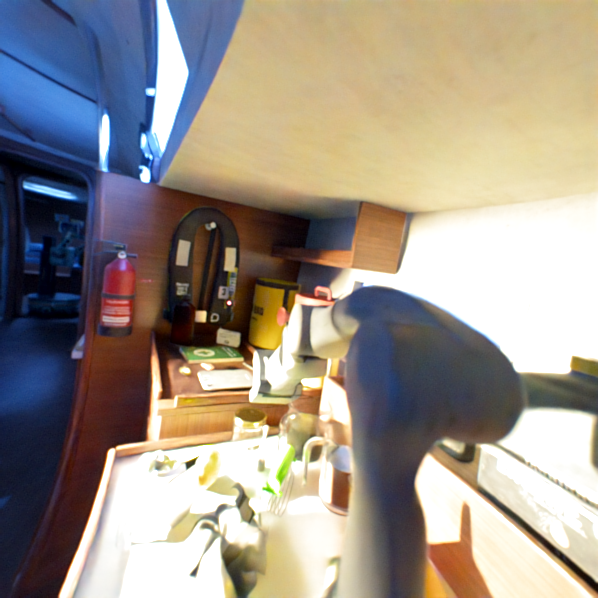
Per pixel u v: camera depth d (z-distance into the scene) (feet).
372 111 1.348
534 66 1.067
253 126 1.717
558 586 1.605
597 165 1.784
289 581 1.770
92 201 11.346
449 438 0.547
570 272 2.164
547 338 2.197
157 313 4.674
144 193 4.355
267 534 1.840
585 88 1.192
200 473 2.138
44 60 5.424
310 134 1.699
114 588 1.717
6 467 6.428
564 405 1.616
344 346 1.226
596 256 2.100
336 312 0.952
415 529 0.601
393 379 0.495
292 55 1.075
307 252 4.083
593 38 1.018
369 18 0.904
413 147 1.661
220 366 3.751
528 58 1.036
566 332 2.131
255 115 1.573
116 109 5.890
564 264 2.194
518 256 2.416
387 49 0.992
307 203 3.881
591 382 1.651
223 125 1.775
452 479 1.913
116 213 4.255
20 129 8.910
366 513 0.624
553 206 2.309
